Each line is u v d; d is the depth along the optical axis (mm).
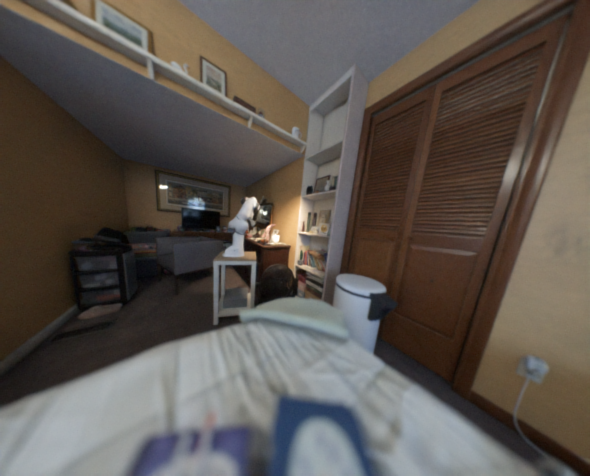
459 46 933
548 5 699
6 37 773
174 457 226
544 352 728
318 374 436
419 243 1130
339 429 252
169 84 1005
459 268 966
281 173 2273
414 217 1159
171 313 1489
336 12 960
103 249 1392
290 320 625
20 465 244
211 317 1483
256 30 1081
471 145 920
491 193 864
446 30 979
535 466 333
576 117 659
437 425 343
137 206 2631
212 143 1704
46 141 1141
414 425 342
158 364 421
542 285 728
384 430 326
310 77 1392
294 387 398
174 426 305
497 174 844
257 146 1690
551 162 705
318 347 549
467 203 940
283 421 254
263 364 459
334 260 1585
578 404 667
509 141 811
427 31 1017
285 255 2051
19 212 950
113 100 1160
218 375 410
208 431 252
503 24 796
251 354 487
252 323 649
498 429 796
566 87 667
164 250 2123
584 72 644
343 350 540
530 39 756
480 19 866
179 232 2713
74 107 1277
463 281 955
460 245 960
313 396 382
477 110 901
